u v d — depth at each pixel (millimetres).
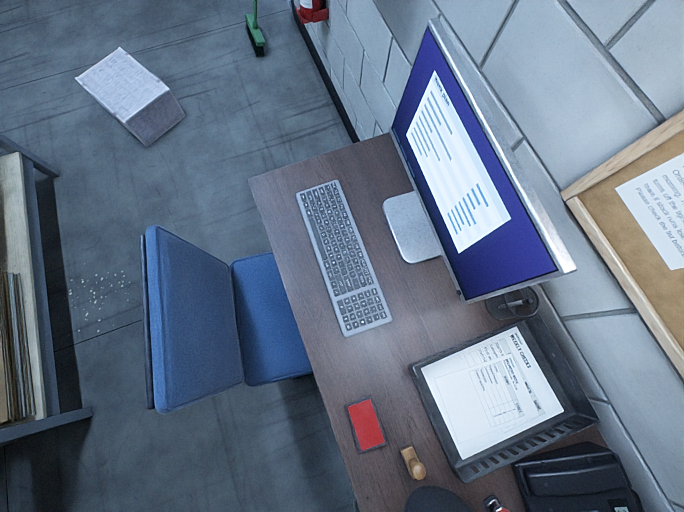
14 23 2134
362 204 898
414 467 644
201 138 1845
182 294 742
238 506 1304
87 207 1718
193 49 2051
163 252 717
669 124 401
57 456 1364
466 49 730
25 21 2139
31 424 1134
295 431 1385
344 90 1667
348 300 796
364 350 780
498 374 755
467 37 706
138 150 1824
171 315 684
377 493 690
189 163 1795
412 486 694
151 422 1400
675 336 491
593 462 640
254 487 1324
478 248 578
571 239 631
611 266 544
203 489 1323
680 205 425
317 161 942
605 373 666
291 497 1312
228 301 1010
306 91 1941
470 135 518
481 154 504
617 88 462
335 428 729
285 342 1052
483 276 586
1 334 1178
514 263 497
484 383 750
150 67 2009
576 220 606
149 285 676
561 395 742
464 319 800
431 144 640
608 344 633
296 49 2043
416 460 694
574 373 756
